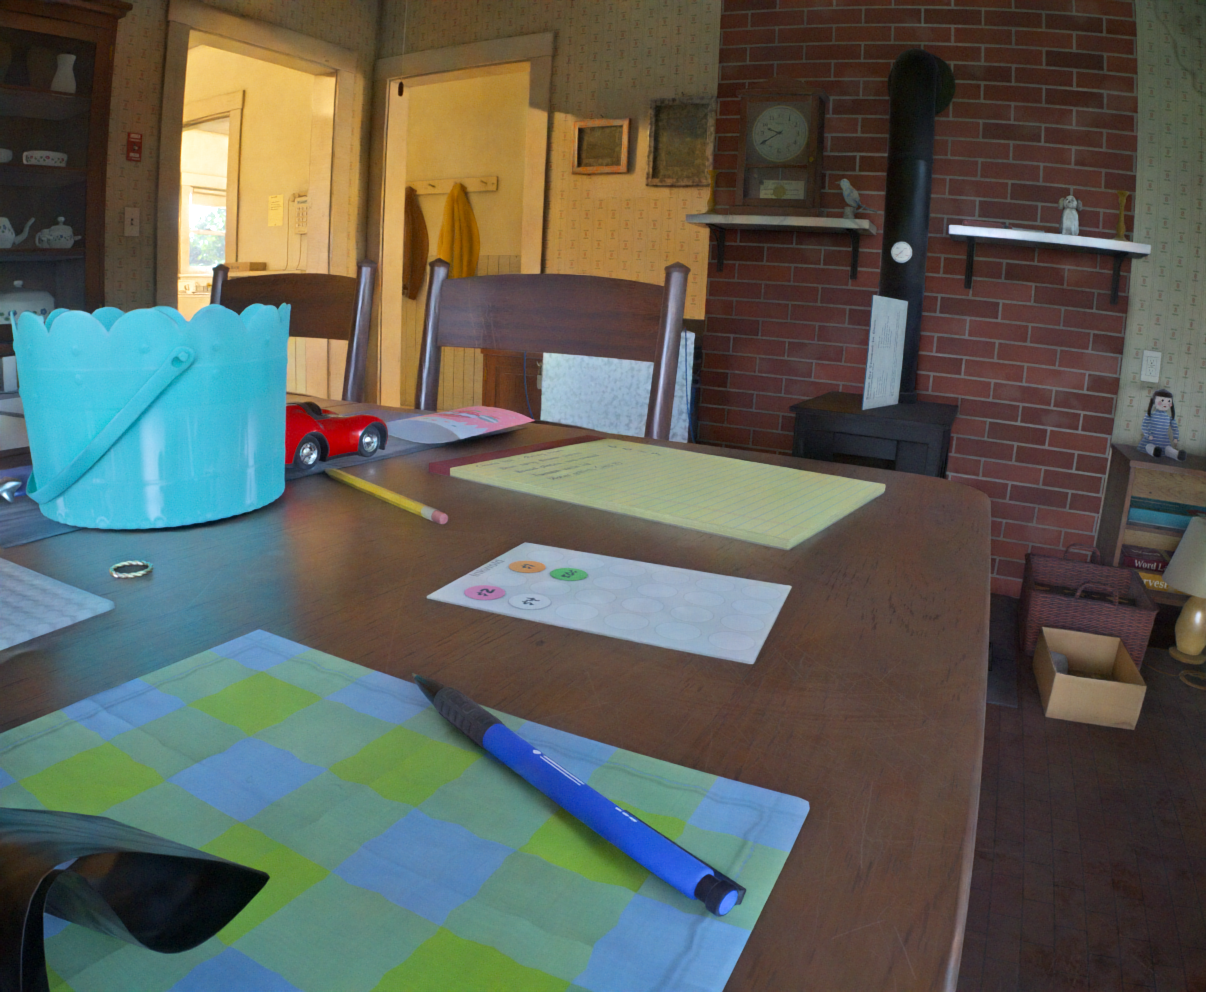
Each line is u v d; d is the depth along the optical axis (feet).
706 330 9.924
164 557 1.289
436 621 1.112
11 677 0.823
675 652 1.053
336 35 11.790
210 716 0.800
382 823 0.656
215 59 14.520
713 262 9.719
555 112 11.487
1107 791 4.846
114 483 1.378
